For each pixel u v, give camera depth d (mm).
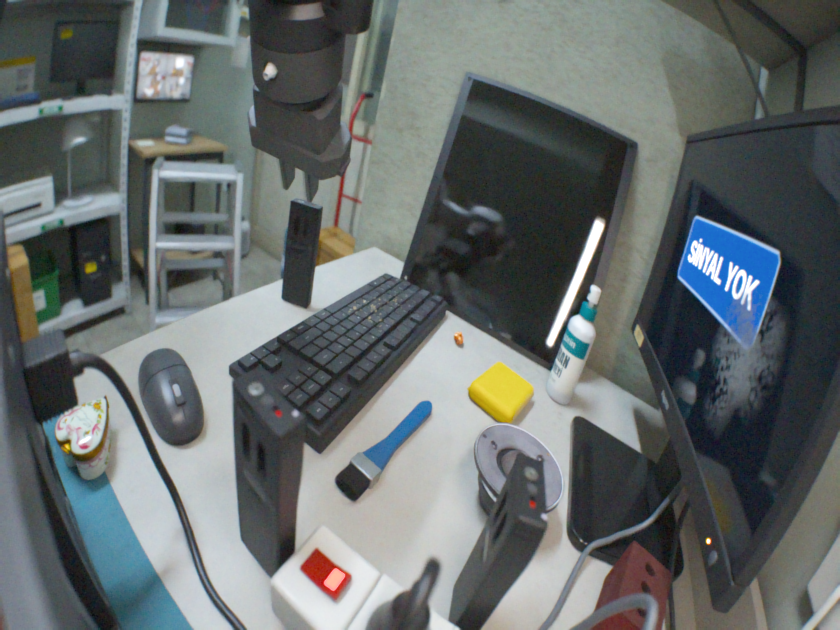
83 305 1420
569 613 237
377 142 783
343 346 432
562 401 492
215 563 208
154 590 171
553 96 578
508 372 484
